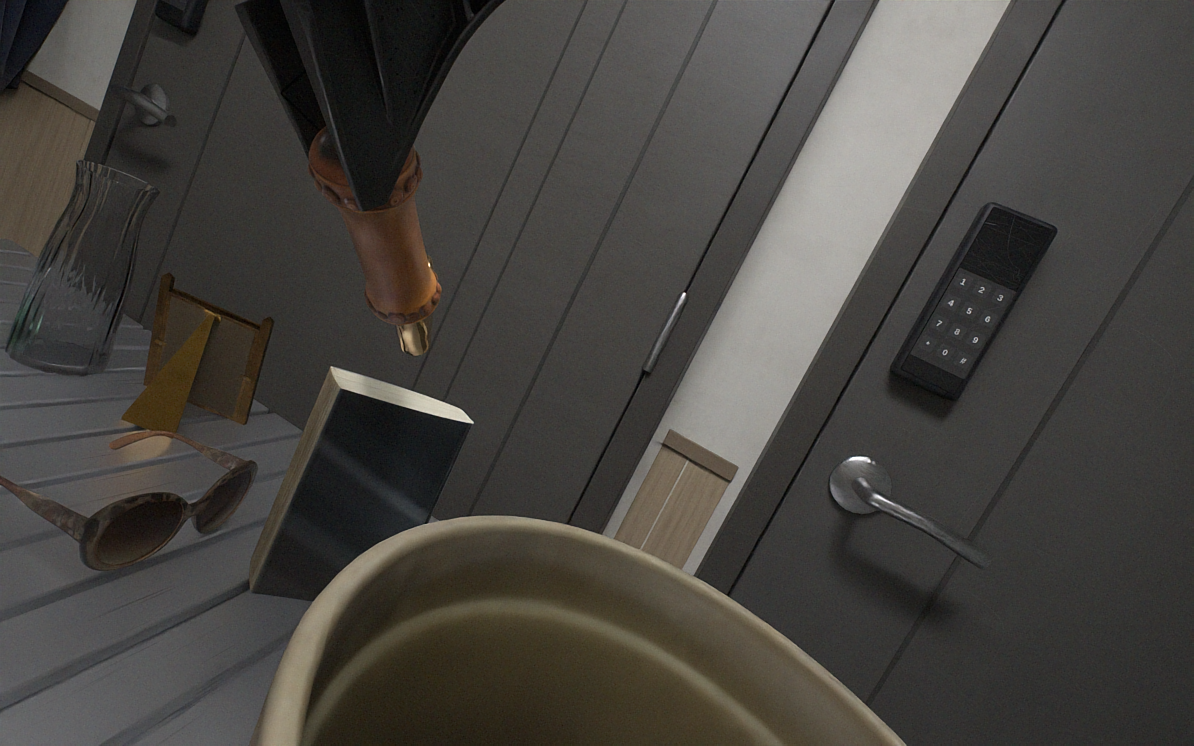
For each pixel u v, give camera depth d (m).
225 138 0.884
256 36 0.240
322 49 0.193
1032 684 0.608
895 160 0.679
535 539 0.265
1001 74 0.603
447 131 0.782
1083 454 0.592
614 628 0.290
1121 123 0.579
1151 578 0.578
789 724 0.266
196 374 0.624
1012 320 0.607
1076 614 0.596
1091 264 0.587
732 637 0.284
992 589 0.616
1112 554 0.587
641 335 0.714
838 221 0.697
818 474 0.661
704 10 0.687
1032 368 0.603
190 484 0.517
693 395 0.748
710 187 0.689
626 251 0.718
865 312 0.642
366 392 0.426
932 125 0.668
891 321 0.638
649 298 0.711
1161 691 0.578
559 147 0.738
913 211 0.627
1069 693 0.599
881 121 0.683
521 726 0.276
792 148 0.659
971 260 0.594
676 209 0.700
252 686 0.365
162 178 0.919
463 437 0.472
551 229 0.744
